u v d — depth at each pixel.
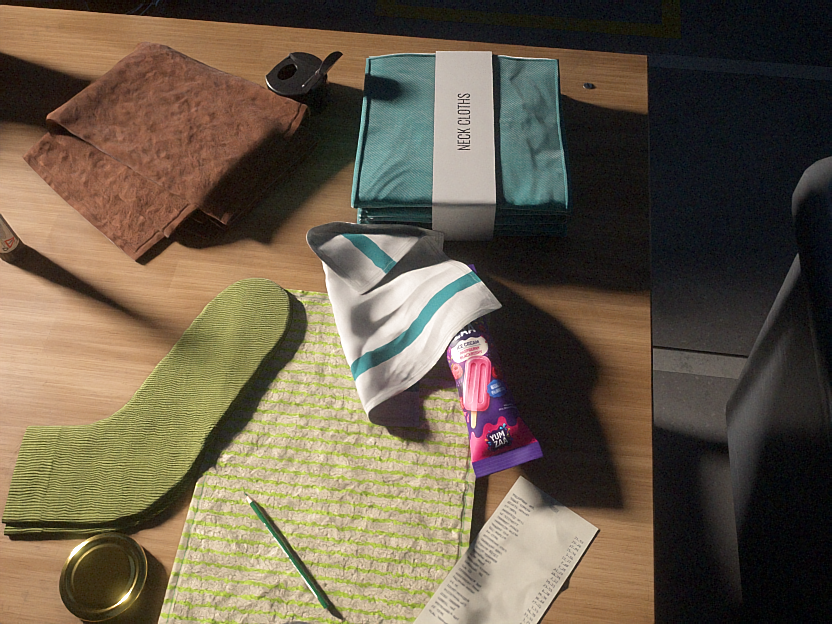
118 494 0.690
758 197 1.927
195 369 0.749
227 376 0.740
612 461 0.705
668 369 1.702
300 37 0.981
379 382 0.728
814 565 1.022
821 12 2.247
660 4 2.275
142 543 0.676
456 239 0.817
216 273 0.811
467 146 0.806
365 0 2.305
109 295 0.800
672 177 1.962
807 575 1.045
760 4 2.268
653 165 1.982
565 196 0.776
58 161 0.877
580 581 0.654
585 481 0.696
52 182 0.866
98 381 0.752
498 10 2.274
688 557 1.507
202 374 0.746
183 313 0.788
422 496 0.688
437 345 0.738
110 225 0.837
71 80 0.951
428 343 0.745
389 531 0.673
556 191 0.778
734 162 1.982
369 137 0.822
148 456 0.707
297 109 0.876
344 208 0.849
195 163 0.841
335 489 0.692
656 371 1.701
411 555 0.663
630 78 0.937
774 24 2.226
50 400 0.743
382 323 0.770
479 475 0.683
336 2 2.303
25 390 0.749
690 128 2.040
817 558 1.013
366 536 0.671
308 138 0.879
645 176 0.863
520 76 0.861
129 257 0.822
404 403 0.729
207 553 0.667
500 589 0.652
